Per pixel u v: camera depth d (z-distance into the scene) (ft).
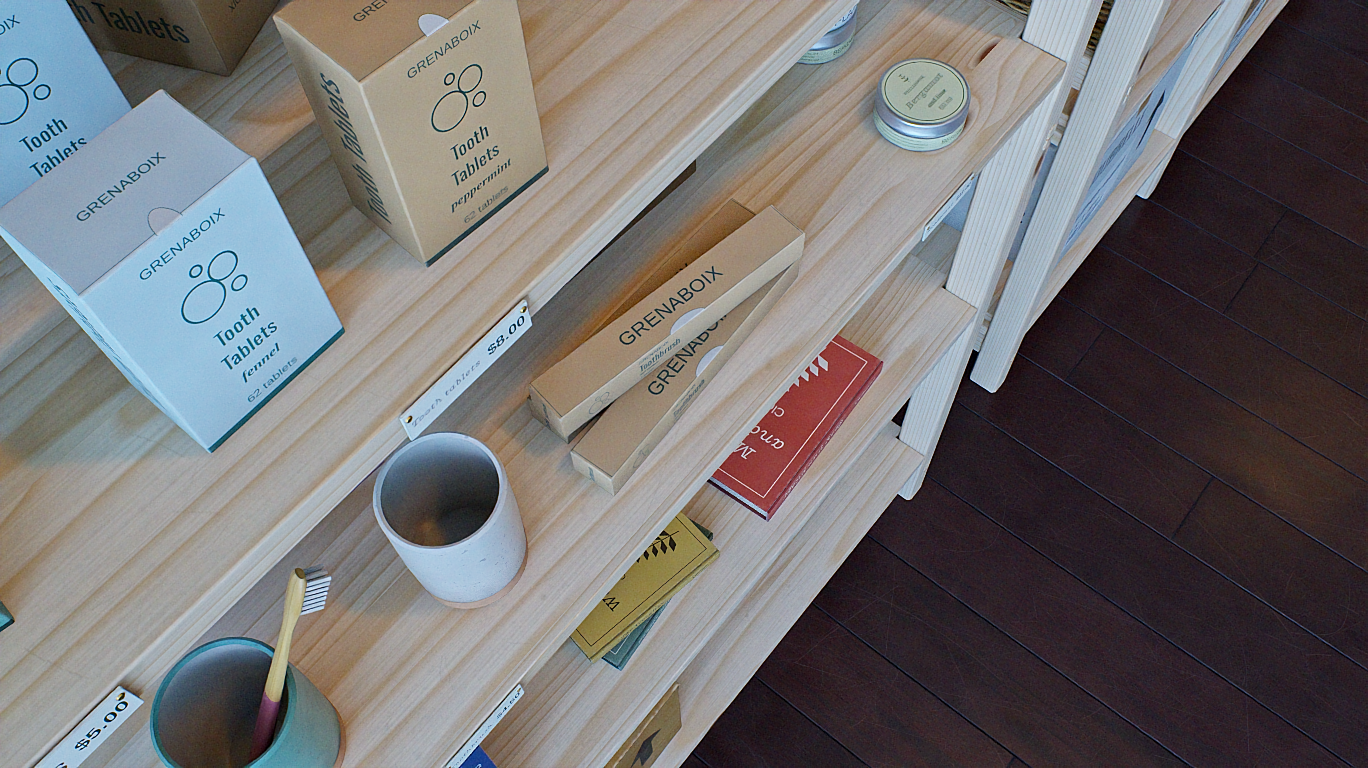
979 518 5.337
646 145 1.484
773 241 2.486
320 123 1.307
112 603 1.201
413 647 2.245
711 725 4.449
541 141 1.411
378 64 1.138
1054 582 5.180
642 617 3.364
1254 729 4.849
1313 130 6.413
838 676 4.997
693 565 3.436
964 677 4.983
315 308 1.282
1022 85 2.914
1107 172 5.074
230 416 1.269
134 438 1.294
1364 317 5.818
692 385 2.424
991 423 5.574
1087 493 5.385
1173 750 4.816
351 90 1.156
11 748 1.130
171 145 1.093
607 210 1.435
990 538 5.288
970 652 5.035
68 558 1.226
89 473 1.274
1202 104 5.876
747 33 1.576
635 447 2.350
